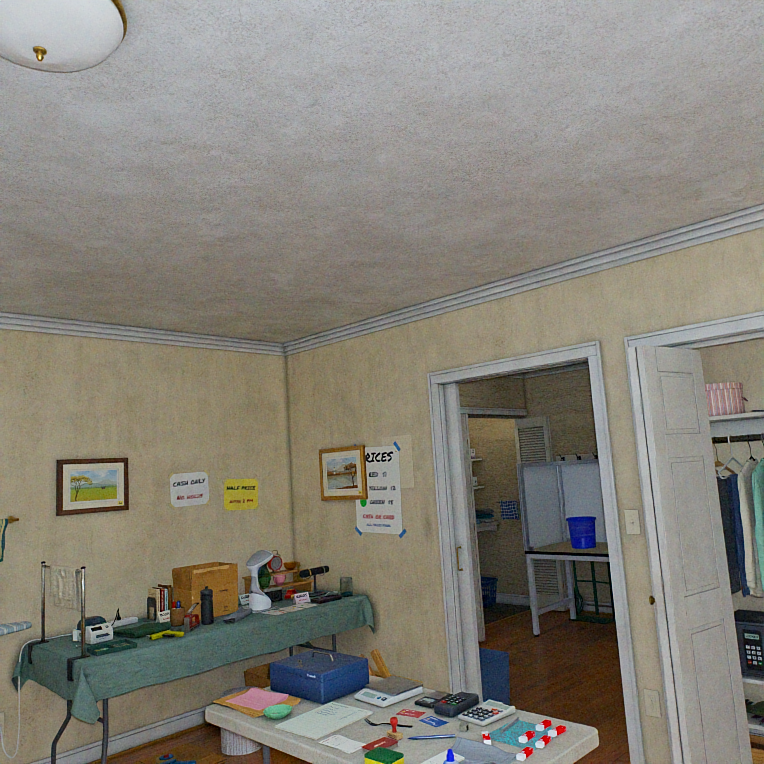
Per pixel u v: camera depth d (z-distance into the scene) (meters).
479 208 2.723
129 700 4.049
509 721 2.109
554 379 7.297
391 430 4.402
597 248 3.336
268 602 4.210
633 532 3.235
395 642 4.281
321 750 1.977
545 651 5.556
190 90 1.782
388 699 2.319
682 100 1.989
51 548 3.861
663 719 3.097
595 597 6.663
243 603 4.400
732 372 3.659
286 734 2.118
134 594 4.159
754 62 1.817
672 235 3.141
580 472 6.632
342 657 2.588
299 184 2.394
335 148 2.148
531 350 3.691
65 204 2.438
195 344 4.687
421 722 2.147
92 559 4.012
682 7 1.575
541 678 4.867
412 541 4.225
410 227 2.886
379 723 2.162
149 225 2.683
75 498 3.973
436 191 2.529
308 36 1.594
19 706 3.586
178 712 4.251
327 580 4.764
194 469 4.562
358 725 2.156
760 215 2.893
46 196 2.362
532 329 3.694
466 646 3.945
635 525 3.230
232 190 2.409
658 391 2.905
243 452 4.854
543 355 3.622
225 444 4.758
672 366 2.994
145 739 4.068
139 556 4.214
